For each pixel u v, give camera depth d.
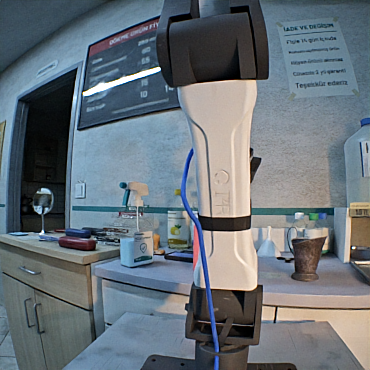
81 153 1.415
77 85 1.475
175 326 0.405
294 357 0.280
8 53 1.892
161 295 0.570
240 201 0.202
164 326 0.405
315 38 0.844
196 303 0.243
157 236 0.852
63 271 0.756
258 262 0.715
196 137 0.197
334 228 0.787
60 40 1.654
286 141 0.912
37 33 1.698
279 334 0.353
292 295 0.428
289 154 0.906
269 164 0.941
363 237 0.762
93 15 1.492
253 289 0.224
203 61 0.176
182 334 0.375
